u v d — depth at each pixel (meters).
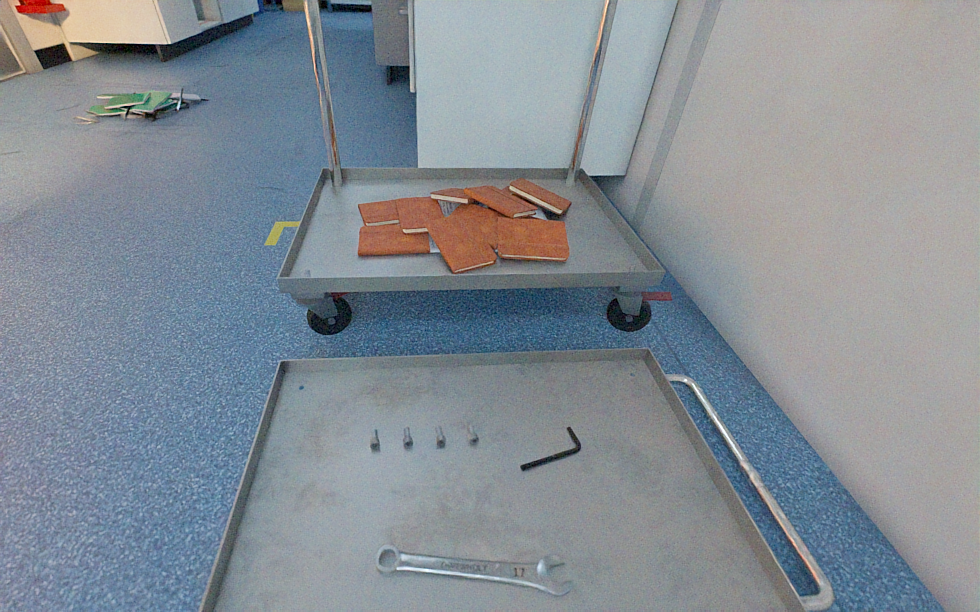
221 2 2.993
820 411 0.588
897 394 0.492
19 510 0.500
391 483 0.537
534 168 0.981
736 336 0.740
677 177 0.897
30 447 0.562
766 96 0.665
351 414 0.615
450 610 0.435
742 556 0.484
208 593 0.420
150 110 1.576
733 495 0.517
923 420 0.467
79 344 0.708
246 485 0.516
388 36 2.031
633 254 0.754
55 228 0.989
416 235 0.756
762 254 0.680
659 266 0.682
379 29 2.010
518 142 1.038
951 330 0.441
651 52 0.935
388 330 0.759
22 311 0.766
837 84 0.554
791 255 0.628
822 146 0.576
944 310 0.446
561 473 0.555
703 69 0.808
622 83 0.971
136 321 0.755
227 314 0.778
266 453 0.563
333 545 0.479
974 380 0.424
